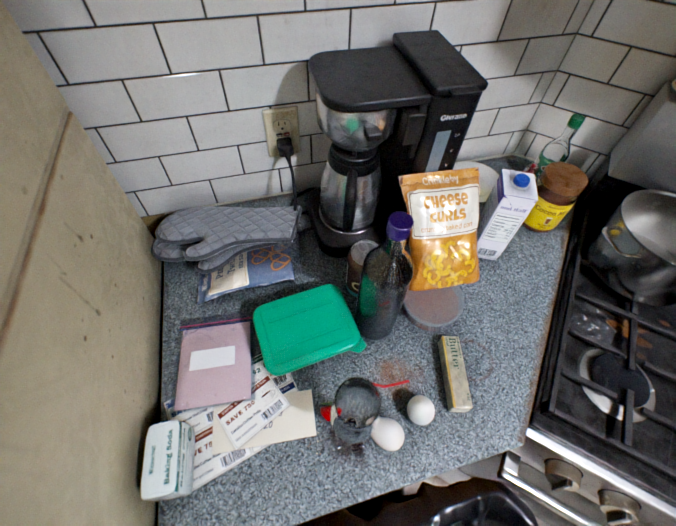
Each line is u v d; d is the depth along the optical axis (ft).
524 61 2.500
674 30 2.194
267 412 1.878
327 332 1.945
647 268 2.185
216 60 1.945
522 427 1.885
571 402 2.085
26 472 0.990
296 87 2.192
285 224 2.249
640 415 2.045
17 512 0.935
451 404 1.867
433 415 1.794
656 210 2.552
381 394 1.961
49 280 1.255
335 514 2.055
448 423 1.885
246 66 2.019
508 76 2.573
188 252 2.110
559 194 2.392
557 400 2.090
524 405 1.952
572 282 2.469
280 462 1.753
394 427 1.740
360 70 1.782
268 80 2.109
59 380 1.202
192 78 1.984
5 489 0.914
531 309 2.309
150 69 1.890
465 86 1.648
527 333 2.208
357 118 1.704
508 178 2.130
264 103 2.216
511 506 2.009
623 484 1.886
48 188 1.370
